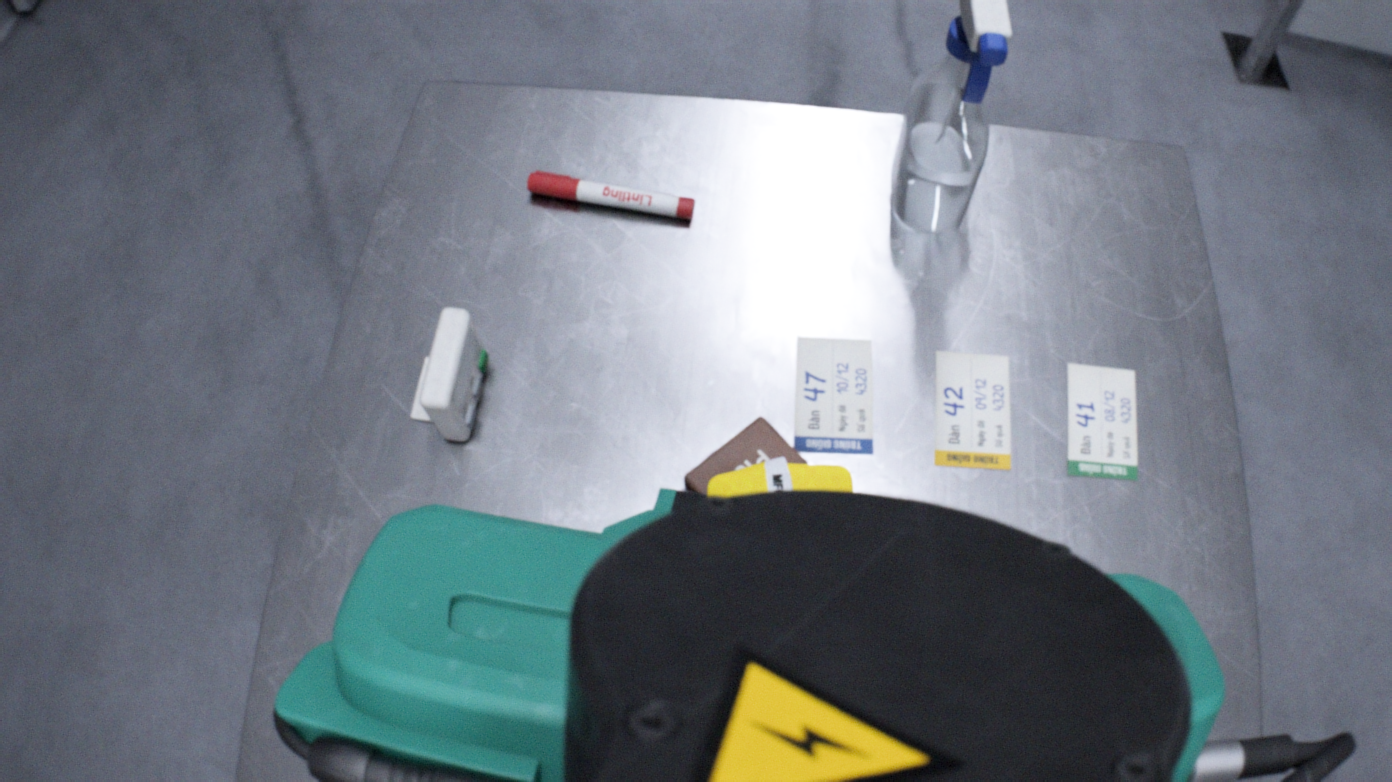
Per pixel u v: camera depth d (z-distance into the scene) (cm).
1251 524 144.8
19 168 175.8
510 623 17.9
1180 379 67.2
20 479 133.1
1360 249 180.7
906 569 9.0
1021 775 6.0
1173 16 219.7
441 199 73.5
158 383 149.0
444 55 198.9
